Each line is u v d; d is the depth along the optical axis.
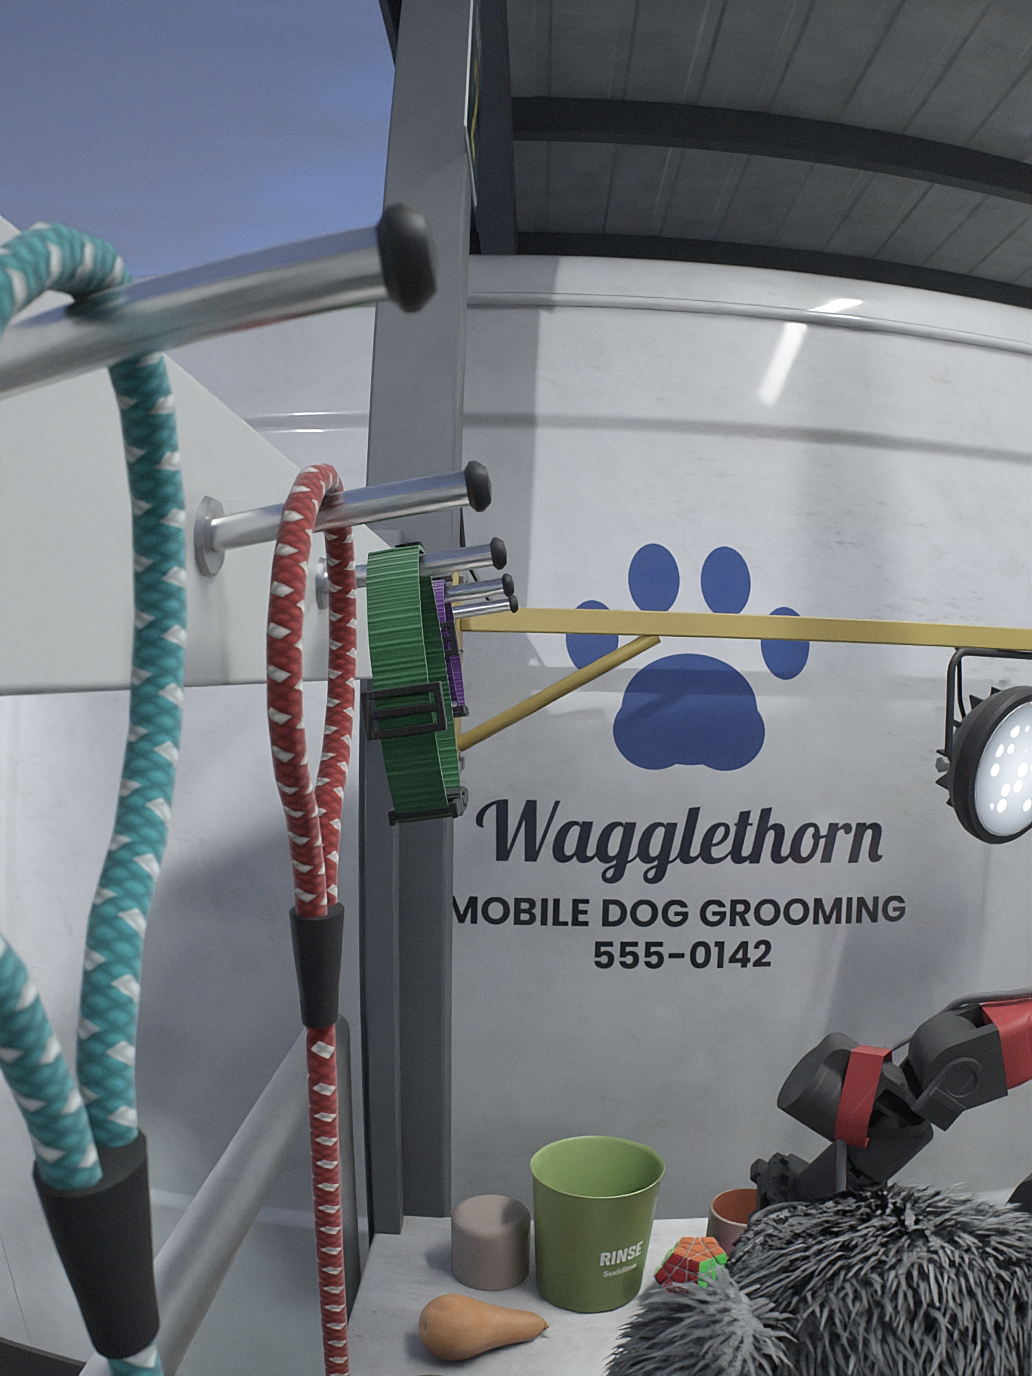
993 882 1.179
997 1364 0.179
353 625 0.350
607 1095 1.184
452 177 0.940
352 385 1.250
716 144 2.221
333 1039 0.313
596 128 2.209
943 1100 0.593
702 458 1.241
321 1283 0.314
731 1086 1.180
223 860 1.209
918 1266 0.202
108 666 0.236
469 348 1.251
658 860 1.195
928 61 1.797
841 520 1.229
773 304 1.248
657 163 2.561
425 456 0.950
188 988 1.196
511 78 2.121
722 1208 0.893
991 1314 0.184
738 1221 0.899
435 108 0.937
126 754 0.167
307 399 1.250
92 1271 0.123
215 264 0.124
